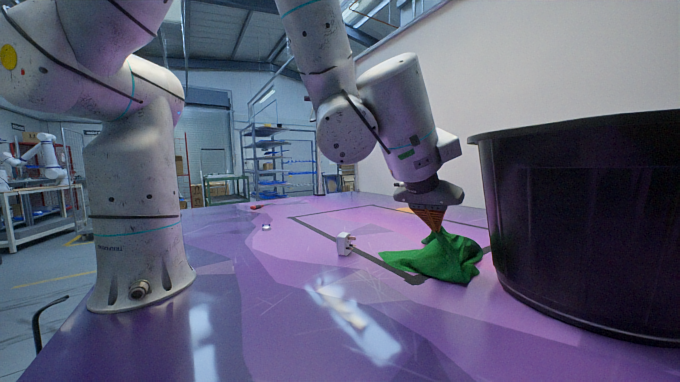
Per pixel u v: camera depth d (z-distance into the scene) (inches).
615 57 28.19
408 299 15.19
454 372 9.94
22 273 100.23
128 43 12.85
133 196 15.10
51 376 10.41
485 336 11.90
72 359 11.28
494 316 13.37
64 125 259.29
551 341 11.50
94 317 14.38
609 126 9.54
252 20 254.58
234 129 347.08
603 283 11.14
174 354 11.33
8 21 11.01
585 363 10.26
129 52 13.38
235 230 32.44
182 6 216.50
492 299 14.97
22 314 71.63
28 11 10.92
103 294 15.07
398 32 54.10
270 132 164.30
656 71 25.91
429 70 48.86
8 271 102.75
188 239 29.06
